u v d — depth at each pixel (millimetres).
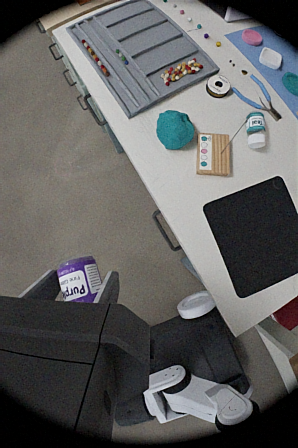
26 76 1281
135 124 394
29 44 1319
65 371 69
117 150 1136
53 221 1161
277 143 377
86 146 1199
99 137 1201
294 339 417
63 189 1178
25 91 1267
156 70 395
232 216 363
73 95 1241
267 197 364
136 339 92
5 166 1214
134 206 1148
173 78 392
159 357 898
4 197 1192
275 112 376
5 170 1211
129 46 411
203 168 362
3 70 1304
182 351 896
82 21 421
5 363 69
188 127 354
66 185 1180
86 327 89
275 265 351
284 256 351
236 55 402
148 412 720
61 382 65
